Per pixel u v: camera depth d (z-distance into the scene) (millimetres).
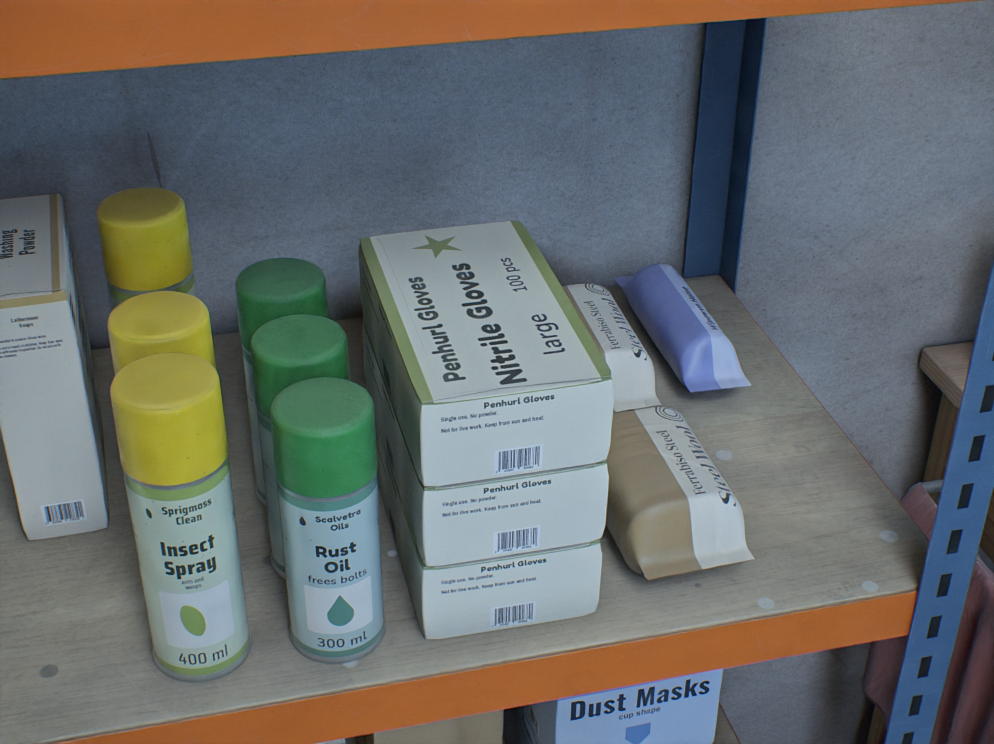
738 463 1067
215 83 1113
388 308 893
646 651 916
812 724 1723
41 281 900
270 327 886
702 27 1191
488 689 898
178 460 782
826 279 1364
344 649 882
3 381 912
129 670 880
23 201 996
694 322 1139
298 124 1148
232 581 851
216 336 1216
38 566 962
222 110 1126
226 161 1150
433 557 866
